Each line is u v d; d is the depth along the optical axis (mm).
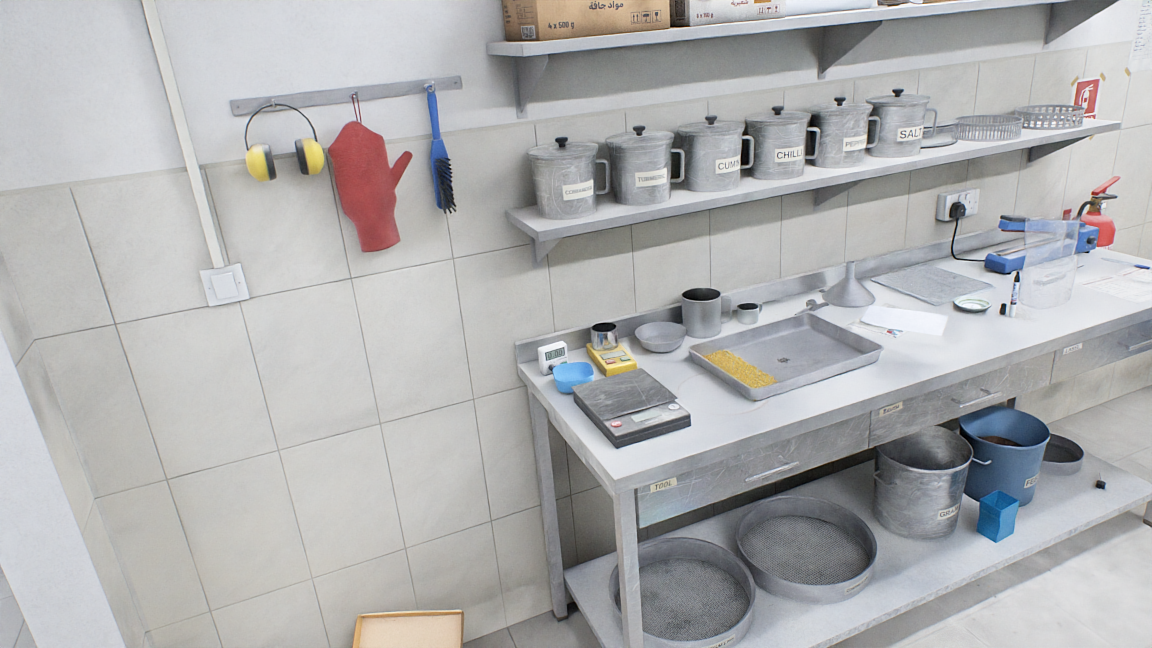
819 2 1870
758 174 1976
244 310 1704
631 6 1596
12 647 2377
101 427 1661
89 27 1431
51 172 1479
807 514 2418
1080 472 2532
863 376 1793
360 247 1763
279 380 1785
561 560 2227
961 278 2314
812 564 2217
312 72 1608
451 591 2173
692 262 2150
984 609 2217
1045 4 2380
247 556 1891
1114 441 2953
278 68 1580
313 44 1592
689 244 2127
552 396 1820
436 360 1929
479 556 2174
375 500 1985
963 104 2373
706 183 1877
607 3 1570
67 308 1563
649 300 2132
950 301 2172
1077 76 2536
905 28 2192
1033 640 2100
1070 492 2439
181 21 1487
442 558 2126
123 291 1594
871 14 1817
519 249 1925
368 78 1656
